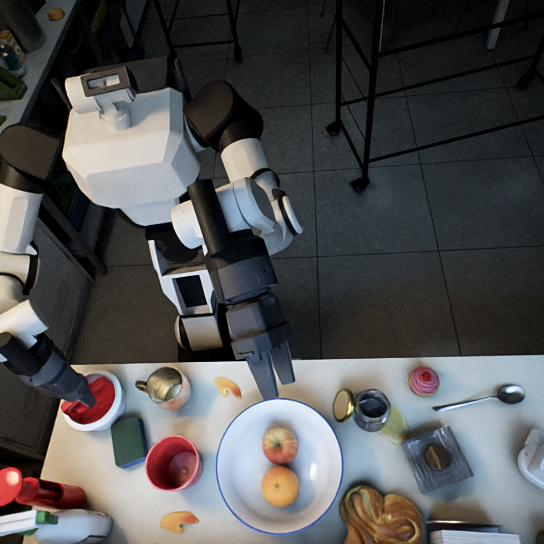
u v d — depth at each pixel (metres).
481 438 0.924
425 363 1.020
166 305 2.242
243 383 1.047
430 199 2.388
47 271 1.962
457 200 2.363
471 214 2.305
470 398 0.968
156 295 2.280
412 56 3.040
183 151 0.930
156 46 3.490
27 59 1.913
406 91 2.861
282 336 0.604
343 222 2.378
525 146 2.500
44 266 1.943
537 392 0.958
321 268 2.245
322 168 2.600
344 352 2.000
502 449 0.909
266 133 2.815
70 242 2.285
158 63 1.012
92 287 2.355
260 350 0.555
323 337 2.050
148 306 2.251
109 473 0.977
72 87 0.822
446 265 2.167
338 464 0.866
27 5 1.853
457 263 2.166
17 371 0.833
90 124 0.932
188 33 3.532
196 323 1.387
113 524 0.923
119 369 1.104
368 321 2.064
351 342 2.021
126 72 0.808
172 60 3.262
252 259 0.583
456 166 2.486
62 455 1.010
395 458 0.924
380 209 2.393
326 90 2.963
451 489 0.882
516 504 0.856
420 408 0.970
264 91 3.036
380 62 3.048
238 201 0.586
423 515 0.865
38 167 0.941
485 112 2.677
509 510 0.852
